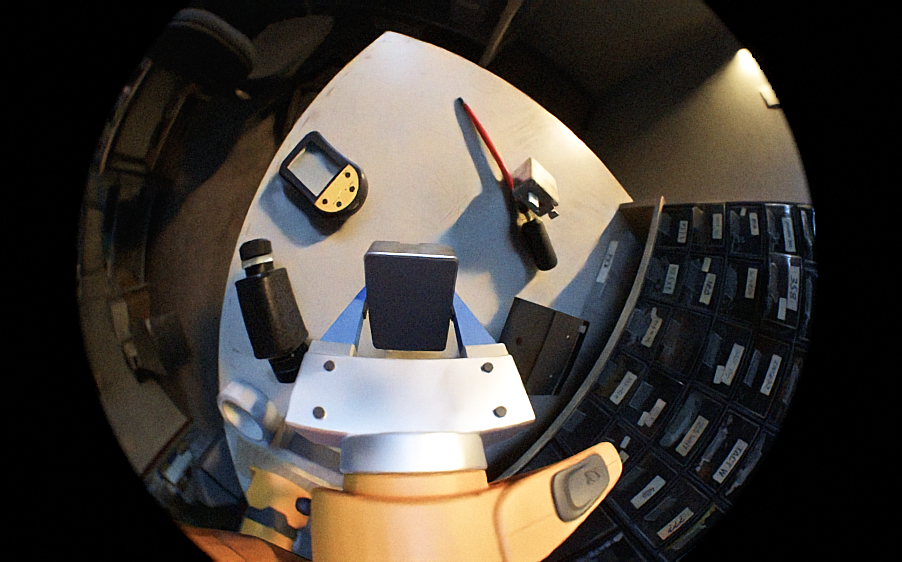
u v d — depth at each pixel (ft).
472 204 0.759
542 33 2.290
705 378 0.236
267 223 0.630
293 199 0.641
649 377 0.450
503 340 0.776
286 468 0.690
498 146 0.748
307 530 0.877
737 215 0.235
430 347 0.589
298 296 0.687
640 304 0.606
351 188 0.616
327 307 0.712
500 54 2.929
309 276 0.688
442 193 0.736
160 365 1.261
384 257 0.453
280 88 2.296
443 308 0.529
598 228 0.876
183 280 2.279
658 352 0.439
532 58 3.040
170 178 1.688
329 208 0.611
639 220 0.826
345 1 1.580
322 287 0.701
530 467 0.624
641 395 0.458
